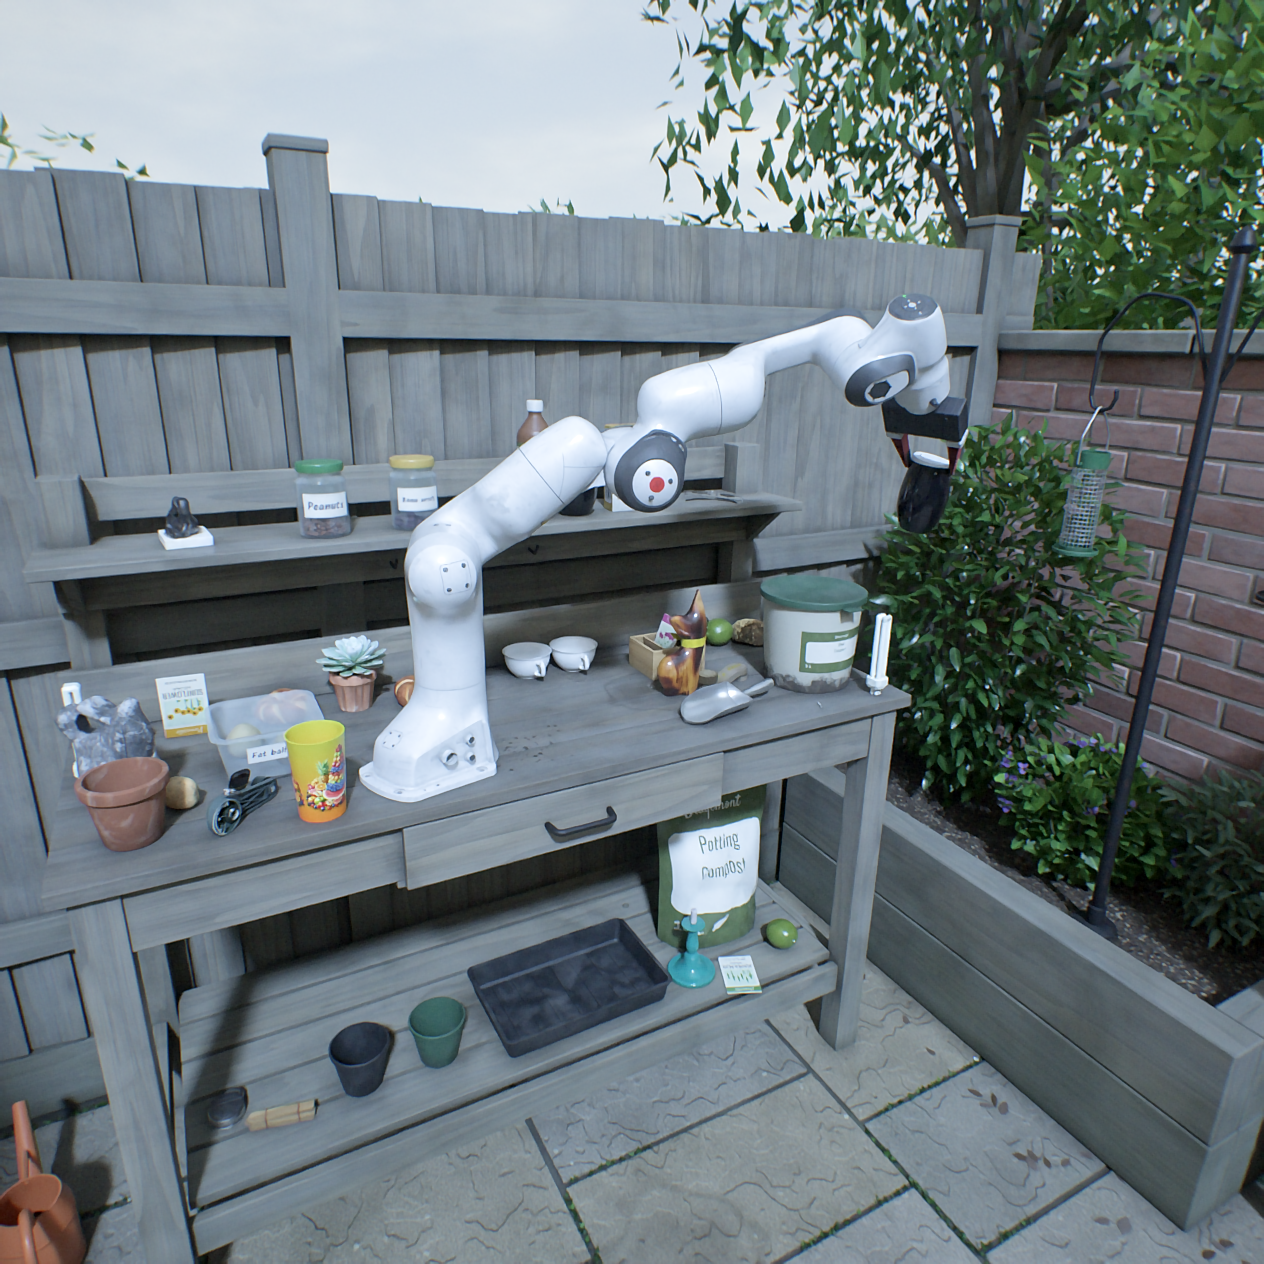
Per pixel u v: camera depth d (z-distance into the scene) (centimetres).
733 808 189.2
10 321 134.9
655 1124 175.6
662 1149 170.1
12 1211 146.6
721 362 128.3
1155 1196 159.5
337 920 194.0
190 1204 133.6
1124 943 178.5
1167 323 236.0
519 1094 155.6
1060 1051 173.9
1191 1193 153.1
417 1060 160.0
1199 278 220.6
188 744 144.4
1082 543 175.9
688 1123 176.0
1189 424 196.9
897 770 249.1
